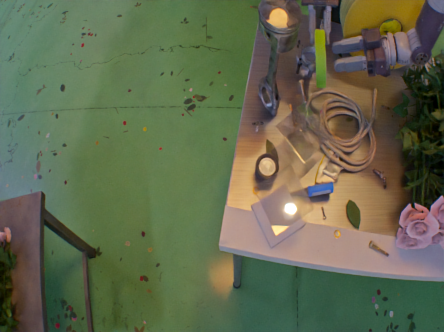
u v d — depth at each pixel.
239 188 0.760
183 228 1.576
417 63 0.637
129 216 1.581
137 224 1.567
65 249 1.473
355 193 0.768
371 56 0.650
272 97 0.791
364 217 0.744
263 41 0.955
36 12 2.277
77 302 1.368
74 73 1.956
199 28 2.139
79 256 1.468
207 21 2.171
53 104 1.846
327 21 0.700
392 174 0.795
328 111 0.862
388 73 0.734
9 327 0.712
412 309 1.435
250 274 1.503
